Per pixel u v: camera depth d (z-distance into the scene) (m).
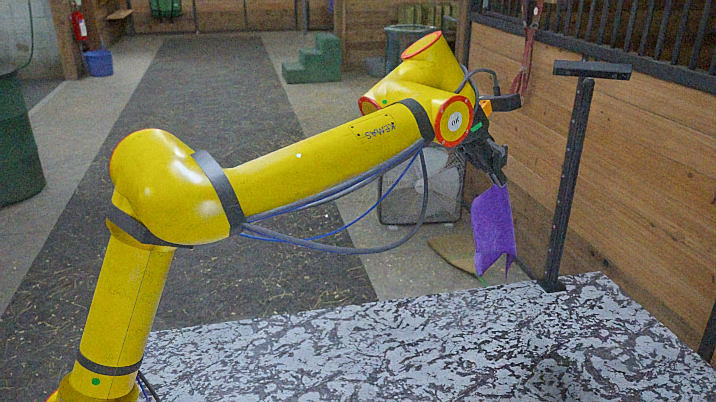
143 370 1.214
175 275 2.949
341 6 7.307
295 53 9.052
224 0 10.873
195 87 6.865
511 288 1.512
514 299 1.465
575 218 2.470
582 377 1.198
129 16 10.594
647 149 1.991
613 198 2.202
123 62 8.342
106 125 5.408
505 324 1.367
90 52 7.228
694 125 1.772
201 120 5.567
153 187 0.654
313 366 1.229
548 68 2.567
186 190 0.642
